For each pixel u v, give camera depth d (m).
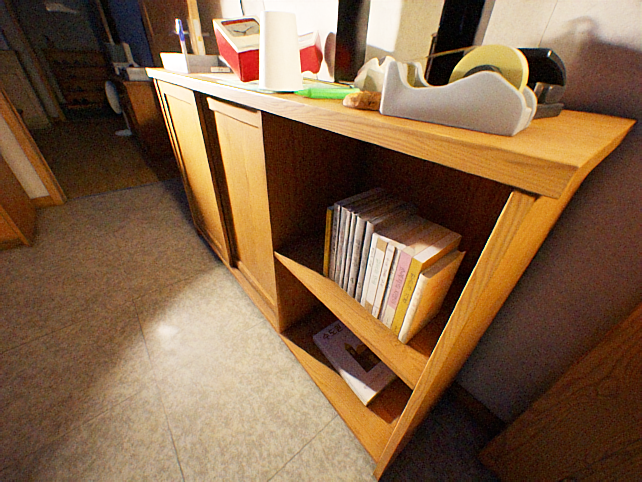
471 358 0.746
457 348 0.381
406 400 0.763
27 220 1.520
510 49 0.231
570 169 0.183
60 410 0.789
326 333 0.897
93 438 0.735
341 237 0.544
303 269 0.658
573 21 0.395
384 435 0.689
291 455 0.718
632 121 0.345
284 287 0.826
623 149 0.399
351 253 0.536
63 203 1.833
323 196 0.748
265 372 0.905
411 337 0.500
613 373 0.416
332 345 0.860
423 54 0.576
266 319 1.001
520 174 0.207
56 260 1.349
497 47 0.237
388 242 0.444
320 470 0.694
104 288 1.201
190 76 0.778
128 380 0.868
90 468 0.682
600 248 0.456
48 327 1.023
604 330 0.490
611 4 0.364
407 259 0.423
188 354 0.950
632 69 0.368
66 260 1.352
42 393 0.826
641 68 0.362
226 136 0.805
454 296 0.599
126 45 2.707
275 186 0.625
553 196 0.196
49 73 4.649
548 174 0.194
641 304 0.369
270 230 0.682
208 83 0.637
